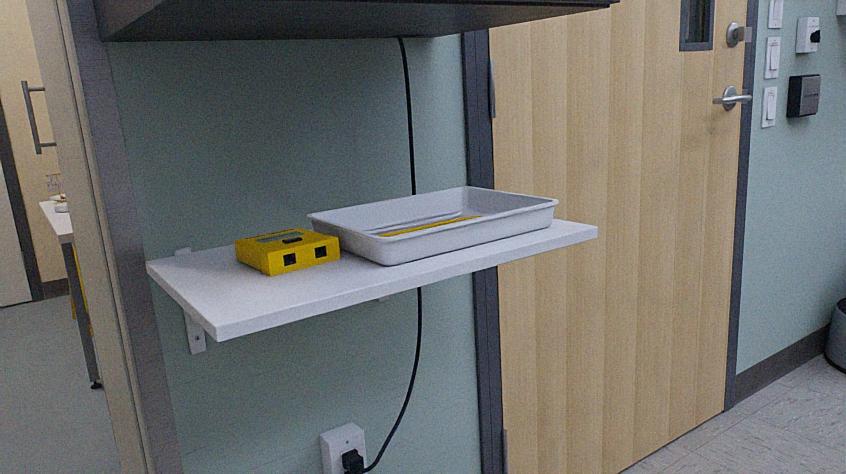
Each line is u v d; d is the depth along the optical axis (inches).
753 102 70.78
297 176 40.85
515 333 54.22
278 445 43.30
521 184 51.74
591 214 57.36
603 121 56.22
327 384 44.76
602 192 57.73
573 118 53.96
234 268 31.99
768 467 66.74
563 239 34.47
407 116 44.91
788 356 86.21
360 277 29.07
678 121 62.58
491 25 38.30
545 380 57.49
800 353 88.24
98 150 33.98
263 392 42.00
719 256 71.13
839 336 86.37
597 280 59.41
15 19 131.04
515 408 55.79
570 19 51.85
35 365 105.90
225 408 40.64
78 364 105.16
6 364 107.11
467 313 51.29
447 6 27.52
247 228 39.51
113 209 34.88
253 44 37.84
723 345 74.92
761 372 82.41
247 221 39.43
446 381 51.20
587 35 53.28
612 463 65.76
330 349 44.42
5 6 129.72
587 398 61.51
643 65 58.10
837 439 70.87
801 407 77.89
